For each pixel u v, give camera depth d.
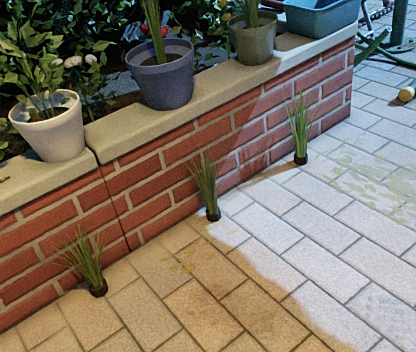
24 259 1.022
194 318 1.023
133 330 1.023
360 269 1.065
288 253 1.135
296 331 0.961
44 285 1.086
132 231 1.186
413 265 1.054
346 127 1.547
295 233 1.186
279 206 1.278
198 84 1.201
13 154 1.236
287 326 0.973
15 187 0.936
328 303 1.004
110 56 1.733
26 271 1.038
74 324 1.061
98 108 1.387
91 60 1.251
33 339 1.046
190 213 1.296
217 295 1.064
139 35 1.857
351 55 1.449
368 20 2.055
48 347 1.023
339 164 1.391
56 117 0.909
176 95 1.080
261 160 1.394
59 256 1.021
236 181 1.362
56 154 0.970
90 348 1.004
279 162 1.444
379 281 1.032
